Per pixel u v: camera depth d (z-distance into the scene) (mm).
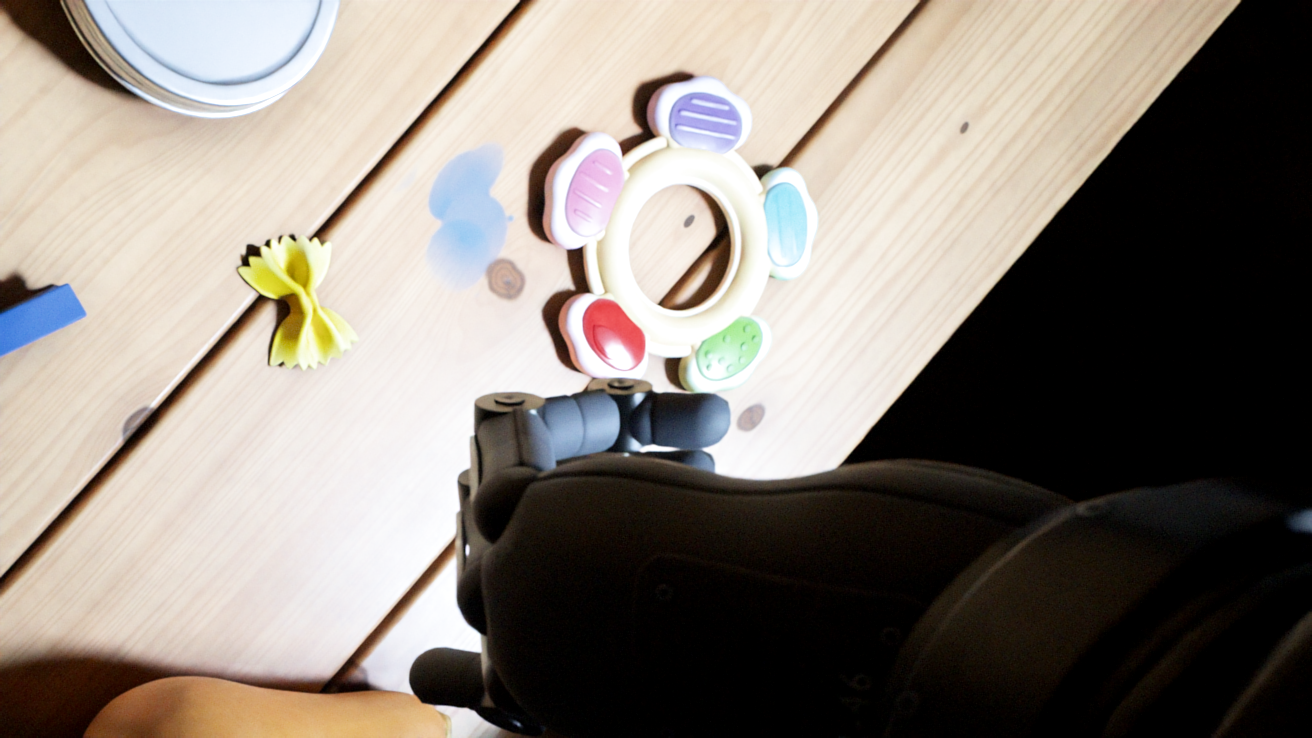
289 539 431
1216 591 143
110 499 404
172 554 416
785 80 467
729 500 192
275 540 429
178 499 413
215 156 394
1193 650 140
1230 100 1112
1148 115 1168
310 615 440
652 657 198
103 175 383
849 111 480
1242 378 1394
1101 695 143
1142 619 144
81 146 379
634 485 200
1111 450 1595
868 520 178
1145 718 146
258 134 398
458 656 273
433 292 432
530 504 209
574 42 432
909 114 491
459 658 272
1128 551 147
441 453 446
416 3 409
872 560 177
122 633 415
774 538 184
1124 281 1362
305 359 415
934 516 175
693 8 447
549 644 212
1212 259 1285
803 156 477
